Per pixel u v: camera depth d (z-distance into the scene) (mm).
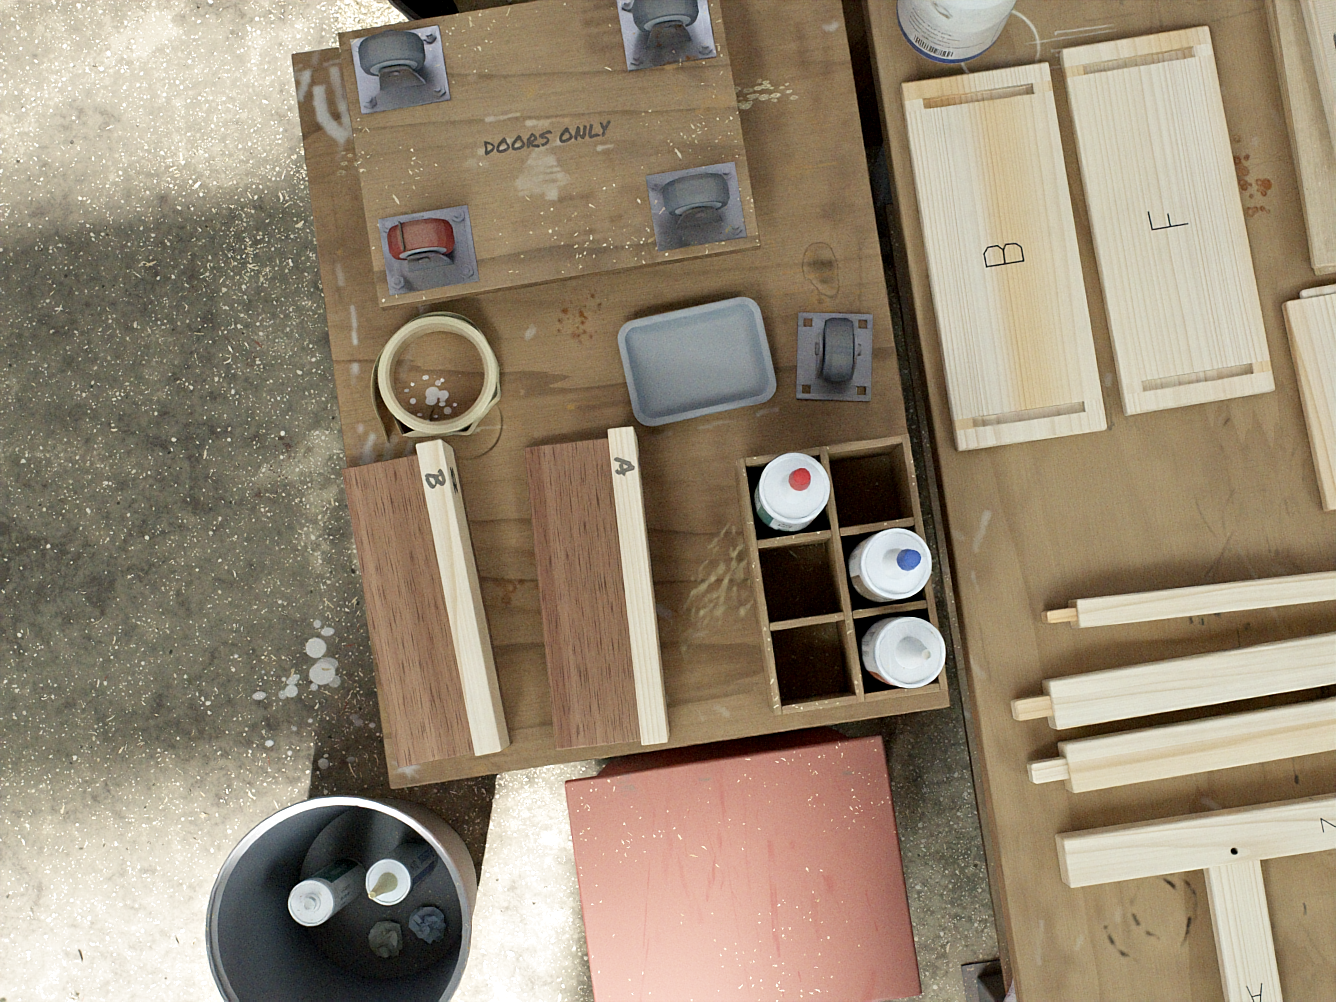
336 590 2425
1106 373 1638
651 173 1585
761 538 1623
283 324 2447
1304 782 1615
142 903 2399
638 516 1540
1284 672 1583
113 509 2431
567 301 1642
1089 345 1624
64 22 2472
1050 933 1607
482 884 2401
